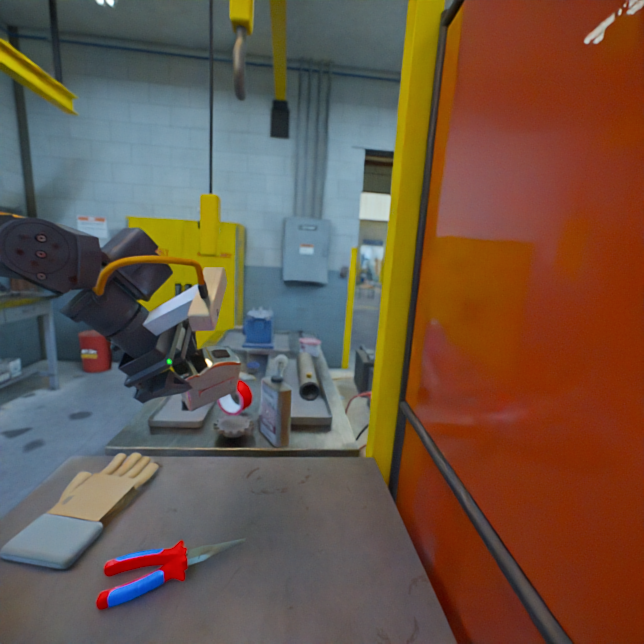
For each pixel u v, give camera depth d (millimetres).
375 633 422
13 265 300
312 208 3721
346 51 3272
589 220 286
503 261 411
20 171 3417
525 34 390
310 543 551
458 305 529
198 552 499
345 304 4027
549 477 316
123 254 370
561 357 309
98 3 2840
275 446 941
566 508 294
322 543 552
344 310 4040
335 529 583
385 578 496
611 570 250
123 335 387
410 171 737
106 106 3403
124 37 3269
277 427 925
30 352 3648
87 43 3237
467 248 508
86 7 2897
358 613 444
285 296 3945
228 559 513
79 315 362
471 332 482
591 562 267
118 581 469
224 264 3368
